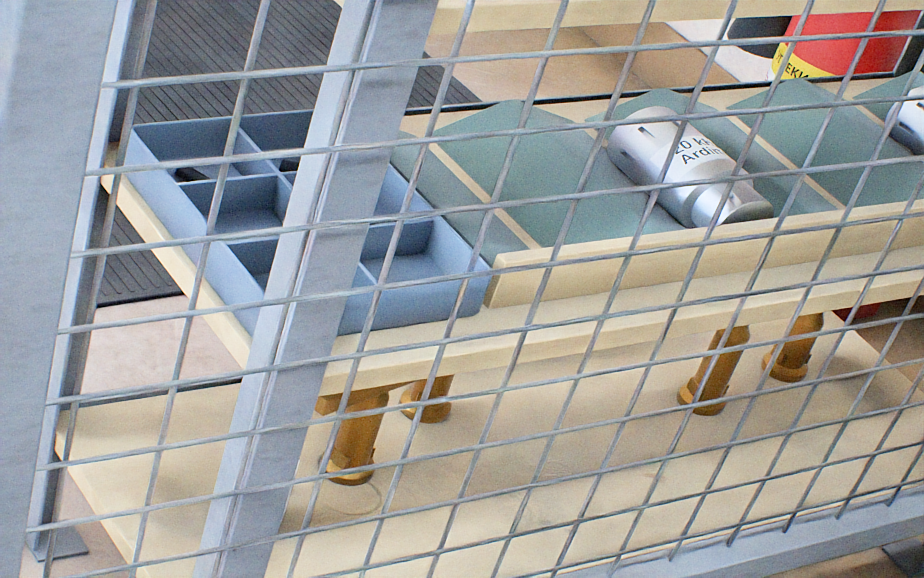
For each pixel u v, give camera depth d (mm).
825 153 1369
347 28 890
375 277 1121
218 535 1107
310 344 1005
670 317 1095
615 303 1159
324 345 1011
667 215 1246
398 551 1295
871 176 1347
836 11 1026
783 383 1568
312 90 2073
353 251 970
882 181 1342
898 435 1541
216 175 1177
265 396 1024
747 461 1467
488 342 1096
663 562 1301
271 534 1109
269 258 1092
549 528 1187
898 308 1970
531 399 1474
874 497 1465
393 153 1209
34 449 881
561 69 2262
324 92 917
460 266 1122
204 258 878
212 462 1329
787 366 1567
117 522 1256
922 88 1402
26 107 740
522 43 2299
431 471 1375
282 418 1038
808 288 1144
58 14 716
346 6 887
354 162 925
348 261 974
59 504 950
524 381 1492
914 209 1270
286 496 1089
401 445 1392
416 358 1068
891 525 1396
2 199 766
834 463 1310
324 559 1271
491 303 1121
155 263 1737
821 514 1384
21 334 825
